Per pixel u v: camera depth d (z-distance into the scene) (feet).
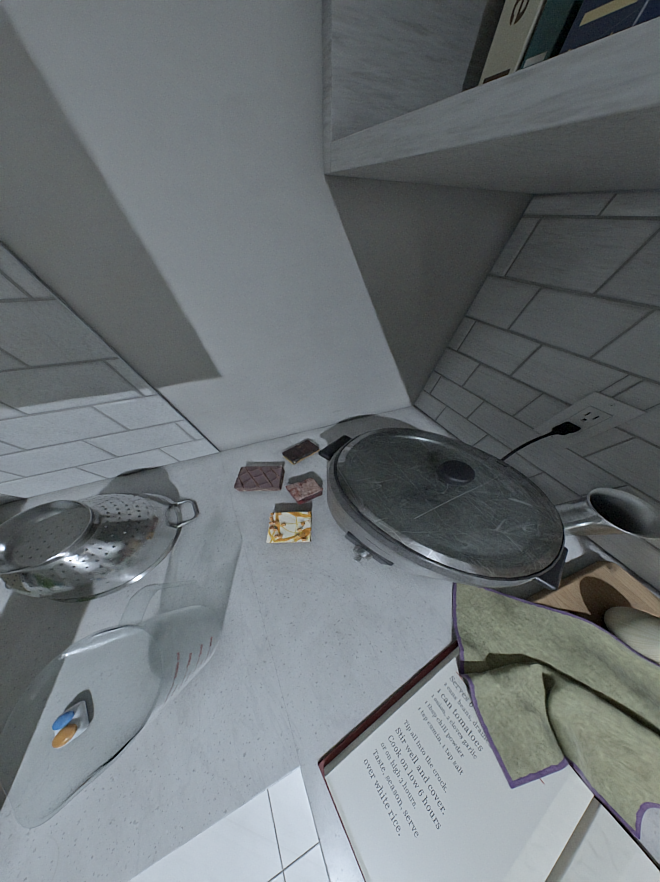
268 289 0.910
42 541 0.969
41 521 1.030
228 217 0.697
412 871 0.632
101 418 1.133
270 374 1.293
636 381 0.927
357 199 0.767
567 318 1.024
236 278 0.840
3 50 0.414
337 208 0.769
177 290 0.809
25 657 0.941
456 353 1.602
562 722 0.827
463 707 0.850
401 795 0.716
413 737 0.798
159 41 0.453
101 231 0.634
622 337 0.908
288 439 1.892
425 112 0.397
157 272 0.749
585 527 1.039
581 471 1.238
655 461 0.977
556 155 0.406
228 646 0.981
